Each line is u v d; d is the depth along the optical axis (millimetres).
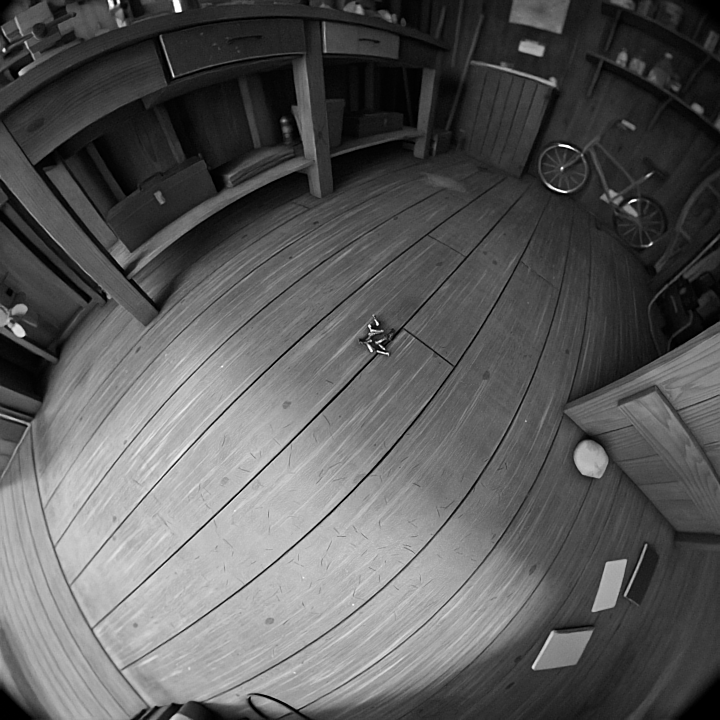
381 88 1265
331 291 754
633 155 640
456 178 1218
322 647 283
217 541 414
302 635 300
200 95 611
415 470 511
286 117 915
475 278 782
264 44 310
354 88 1106
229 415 574
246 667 224
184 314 737
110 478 451
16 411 395
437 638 285
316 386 612
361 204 1009
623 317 717
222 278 807
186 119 665
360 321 699
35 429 473
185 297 776
